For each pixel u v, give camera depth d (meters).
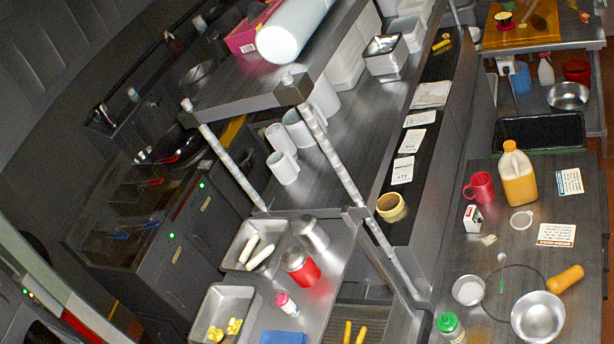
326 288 1.090
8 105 1.371
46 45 1.529
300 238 1.132
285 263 1.060
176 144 3.290
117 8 1.927
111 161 2.819
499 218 1.698
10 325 2.071
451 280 1.592
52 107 2.523
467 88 2.131
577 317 1.326
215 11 3.938
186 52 3.451
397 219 1.493
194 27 3.826
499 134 2.486
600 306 1.319
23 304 2.195
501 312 1.439
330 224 1.235
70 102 2.687
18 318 2.135
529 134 2.529
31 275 1.620
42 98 1.557
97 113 2.920
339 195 1.289
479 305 1.486
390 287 1.394
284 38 1.008
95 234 2.556
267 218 1.267
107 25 1.884
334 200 1.282
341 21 1.137
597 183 1.635
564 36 2.298
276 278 1.170
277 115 3.080
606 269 1.715
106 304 2.973
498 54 2.425
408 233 1.436
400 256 1.458
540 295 1.369
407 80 1.578
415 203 1.512
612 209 2.562
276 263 1.181
